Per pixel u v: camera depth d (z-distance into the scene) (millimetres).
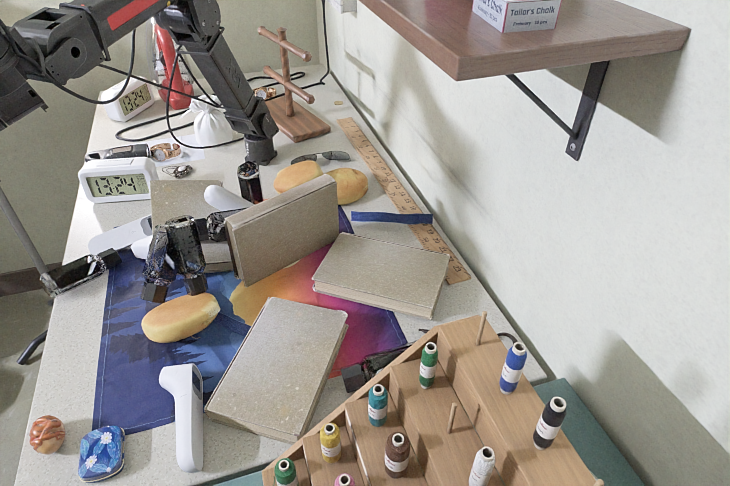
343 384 643
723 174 380
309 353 645
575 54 362
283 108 1246
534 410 382
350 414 468
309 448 484
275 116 1212
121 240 836
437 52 363
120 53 1444
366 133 1174
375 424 449
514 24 371
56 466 563
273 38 1121
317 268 812
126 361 673
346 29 1268
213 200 818
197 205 845
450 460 393
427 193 967
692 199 410
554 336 646
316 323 684
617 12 412
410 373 456
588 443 548
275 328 677
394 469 404
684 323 444
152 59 1261
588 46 361
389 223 905
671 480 498
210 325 721
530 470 346
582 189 537
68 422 605
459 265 809
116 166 924
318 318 690
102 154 1057
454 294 766
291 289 776
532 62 355
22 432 1397
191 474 555
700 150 395
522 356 360
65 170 1605
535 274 659
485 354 423
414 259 779
